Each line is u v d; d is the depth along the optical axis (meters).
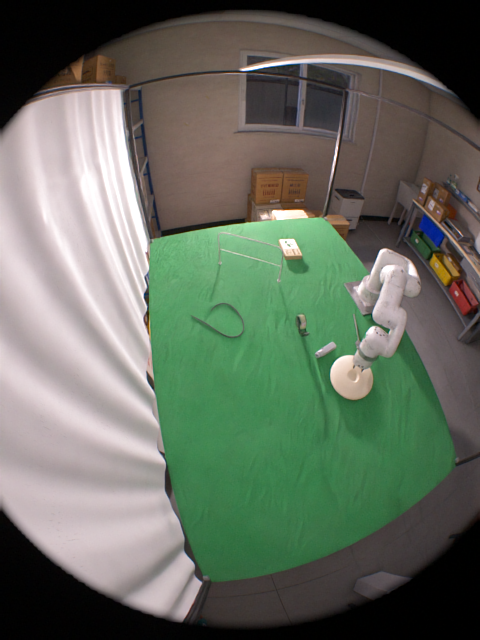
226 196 2.605
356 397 0.826
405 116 1.735
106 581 0.103
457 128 1.205
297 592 0.759
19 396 0.177
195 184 2.392
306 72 1.425
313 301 1.114
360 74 1.322
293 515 0.603
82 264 0.462
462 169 1.604
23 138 0.131
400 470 0.656
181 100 1.550
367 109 1.762
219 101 1.650
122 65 0.931
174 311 1.066
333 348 0.953
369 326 1.039
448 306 2.310
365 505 0.595
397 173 2.569
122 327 0.705
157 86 1.331
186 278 1.182
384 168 2.505
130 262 0.933
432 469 0.625
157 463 0.626
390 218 3.143
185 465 0.705
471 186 1.588
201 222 2.811
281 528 0.574
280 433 0.780
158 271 1.211
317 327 1.032
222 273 1.203
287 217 1.840
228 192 2.568
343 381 0.863
